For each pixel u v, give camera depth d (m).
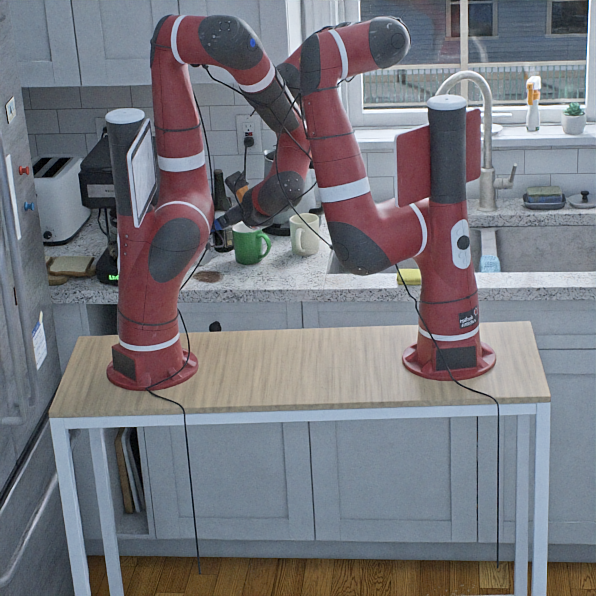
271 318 3.676
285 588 3.940
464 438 3.761
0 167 2.966
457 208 2.964
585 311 3.579
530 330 3.267
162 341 3.095
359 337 3.281
